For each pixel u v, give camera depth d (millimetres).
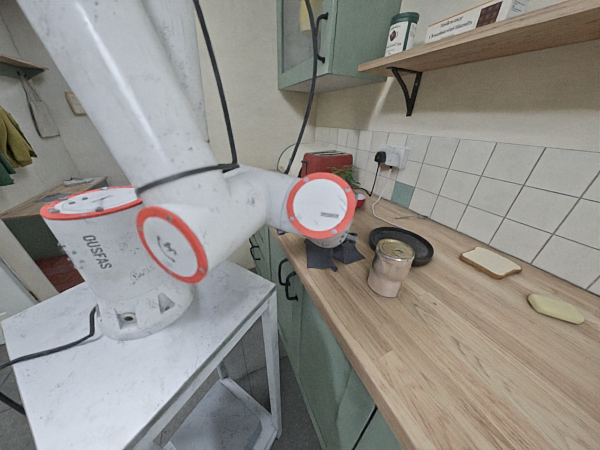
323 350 568
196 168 162
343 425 508
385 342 339
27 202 1887
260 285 407
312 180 228
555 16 320
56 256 1867
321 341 570
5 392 942
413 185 816
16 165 1821
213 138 1215
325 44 717
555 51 439
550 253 497
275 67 1183
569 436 237
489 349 331
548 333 358
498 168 563
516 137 522
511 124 527
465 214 660
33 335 301
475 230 641
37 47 2159
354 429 452
